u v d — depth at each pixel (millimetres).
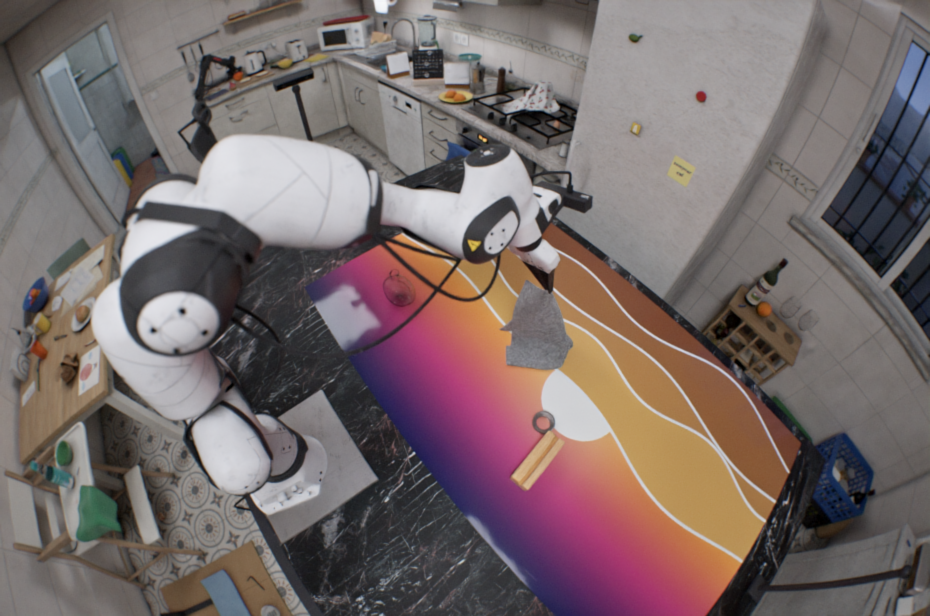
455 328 988
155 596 976
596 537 664
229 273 248
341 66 2616
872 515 854
